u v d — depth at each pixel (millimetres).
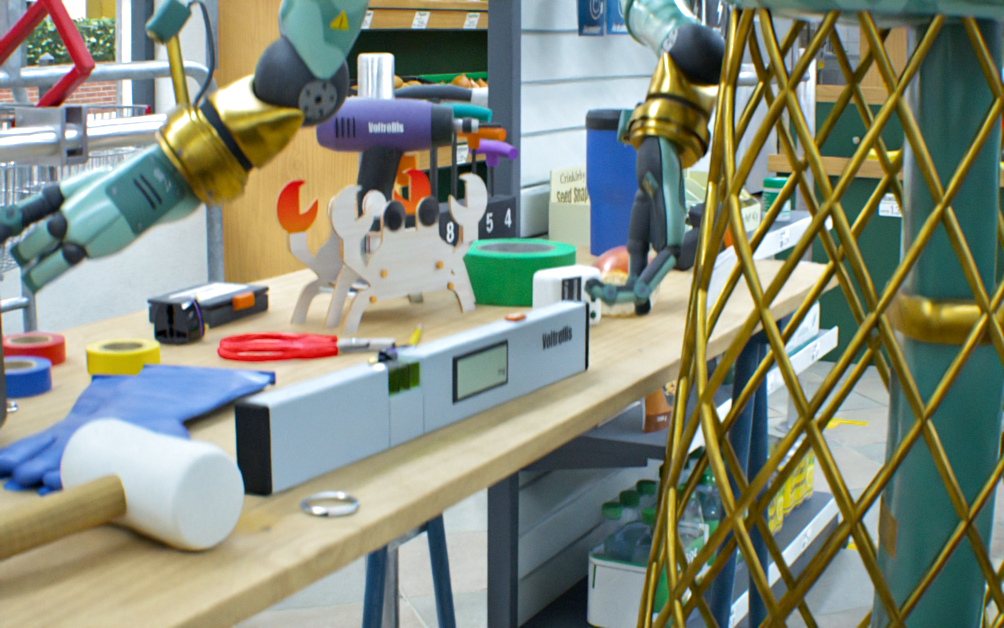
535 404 1108
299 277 1673
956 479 1078
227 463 787
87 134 1455
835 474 1023
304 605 2737
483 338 1076
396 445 995
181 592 727
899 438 1108
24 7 3986
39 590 721
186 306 1309
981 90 1037
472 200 1453
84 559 768
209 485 778
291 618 2672
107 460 794
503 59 2096
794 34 1189
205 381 1106
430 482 916
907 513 1098
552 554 2402
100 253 836
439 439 1013
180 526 764
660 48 1213
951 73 1037
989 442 1075
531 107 2196
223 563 769
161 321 1311
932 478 1081
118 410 1024
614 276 1436
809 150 999
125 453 791
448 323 1413
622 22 2185
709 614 1303
